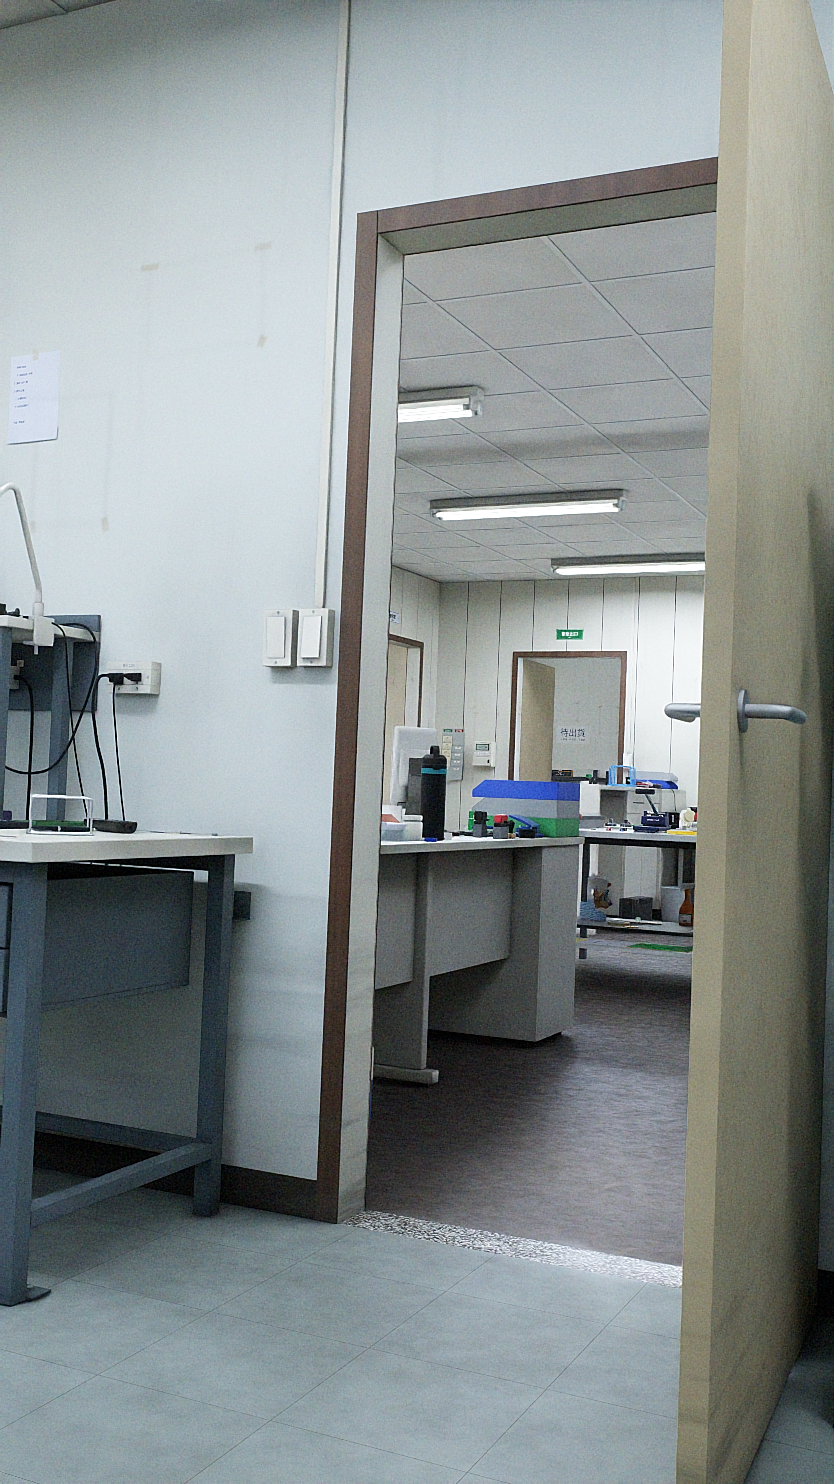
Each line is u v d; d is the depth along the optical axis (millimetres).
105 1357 2177
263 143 3103
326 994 2922
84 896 2610
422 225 2917
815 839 2329
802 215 2061
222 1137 2936
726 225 1680
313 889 2955
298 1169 2937
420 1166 3358
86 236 3302
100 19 3317
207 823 3076
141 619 3179
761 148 1751
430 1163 3389
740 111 1680
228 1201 2998
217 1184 2922
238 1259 2650
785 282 1937
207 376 3136
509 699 11959
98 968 2651
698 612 11302
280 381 3053
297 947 2965
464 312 5347
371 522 2965
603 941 6949
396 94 2967
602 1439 1965
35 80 3393
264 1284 2523
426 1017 4288
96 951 2645
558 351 5770
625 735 11508
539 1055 4858
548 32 2825
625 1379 2172
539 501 8491
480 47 2888
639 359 5833
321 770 2961
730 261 1676
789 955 2100
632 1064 4761
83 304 3296
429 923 4294
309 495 3008
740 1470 1816
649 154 2722
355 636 2935
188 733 3109
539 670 12513
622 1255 2762
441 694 12232
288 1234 2810
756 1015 1852
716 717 1656
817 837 2351
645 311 5257
